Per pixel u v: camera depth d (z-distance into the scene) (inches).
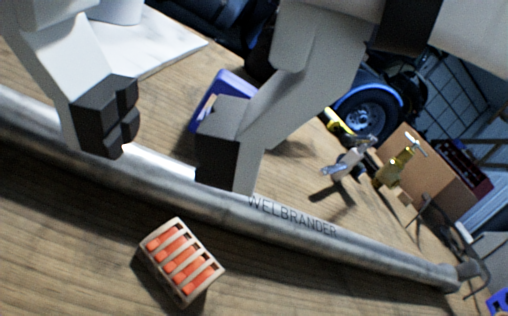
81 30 2.25
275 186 9.55
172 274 4.43
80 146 2.51
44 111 4.06
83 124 2.30
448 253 18.25
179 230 5.03
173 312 4.33
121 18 10.54
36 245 3.59
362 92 137.39
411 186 21.56
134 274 4.40
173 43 12.93
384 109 145.18
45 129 3.99
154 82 9.76
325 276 7.55
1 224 3.39
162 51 11.27
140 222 5.26
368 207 13.80
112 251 4.44
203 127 2.22
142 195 5.01
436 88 500.89
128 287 4.16
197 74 12.90
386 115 147.78
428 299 10.51
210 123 2.27
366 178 17.52
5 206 3.61
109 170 4.58
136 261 4.60
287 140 13.50
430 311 9.83
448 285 10.80
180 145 7.95
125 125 2.75
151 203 5.26
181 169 5.31
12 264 3.15
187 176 5.31
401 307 8.72
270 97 2.00
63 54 2.06
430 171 20.41
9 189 3.84
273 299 5.86
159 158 5.14
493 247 20.61
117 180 4.70
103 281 3.96
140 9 11.65
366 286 8.40
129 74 8.18
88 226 4.46
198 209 5.43
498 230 198.91
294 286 6.54
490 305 15.52
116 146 2.63
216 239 6.20
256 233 6.13
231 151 2.22
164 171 5.06
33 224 3.77
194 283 4.45
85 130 2.35
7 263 3.11
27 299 3.00
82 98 2.24
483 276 20.39
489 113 556.10
